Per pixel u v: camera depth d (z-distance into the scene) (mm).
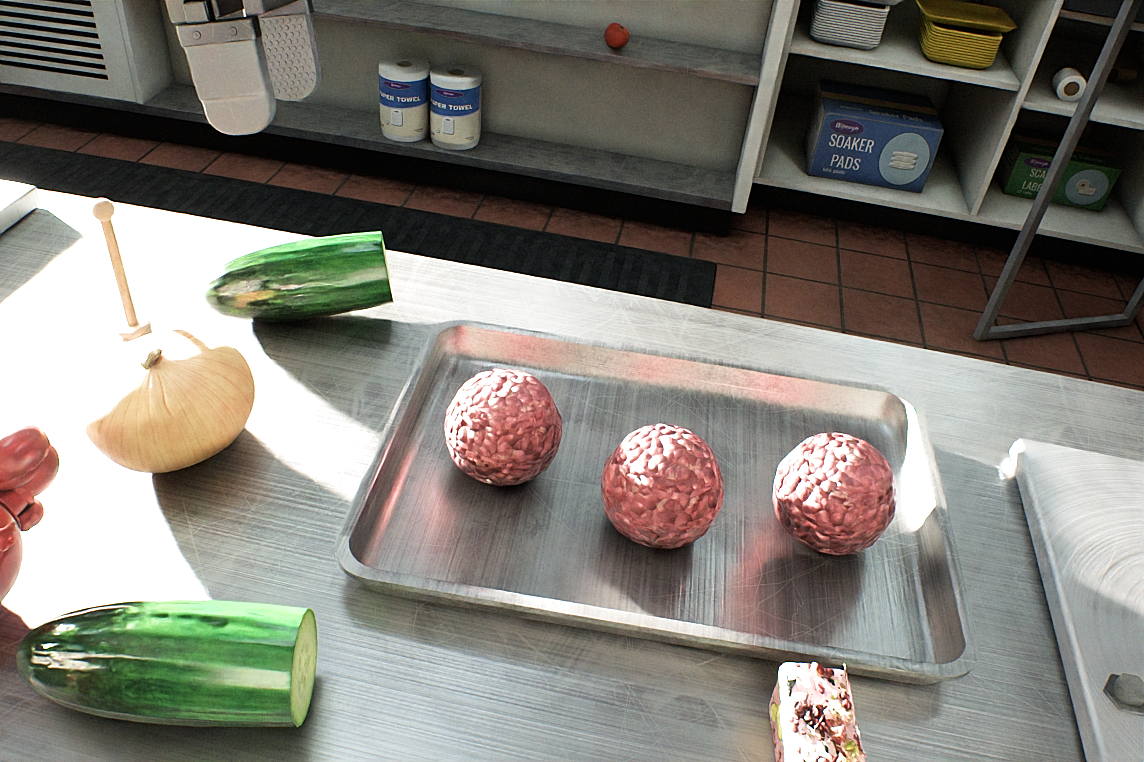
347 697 394
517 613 424
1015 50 2357
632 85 2421
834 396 558
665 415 549
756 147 2277
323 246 570
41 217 667
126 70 2490
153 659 347
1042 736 408
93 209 482
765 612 444
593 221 2521
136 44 2458
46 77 2552
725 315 644
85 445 494
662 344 611
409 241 2349
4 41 2501
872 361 617
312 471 494
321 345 578
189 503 469
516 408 463
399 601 435
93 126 2692
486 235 2403
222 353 480
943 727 407
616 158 2525
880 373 608
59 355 549
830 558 474
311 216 2405
